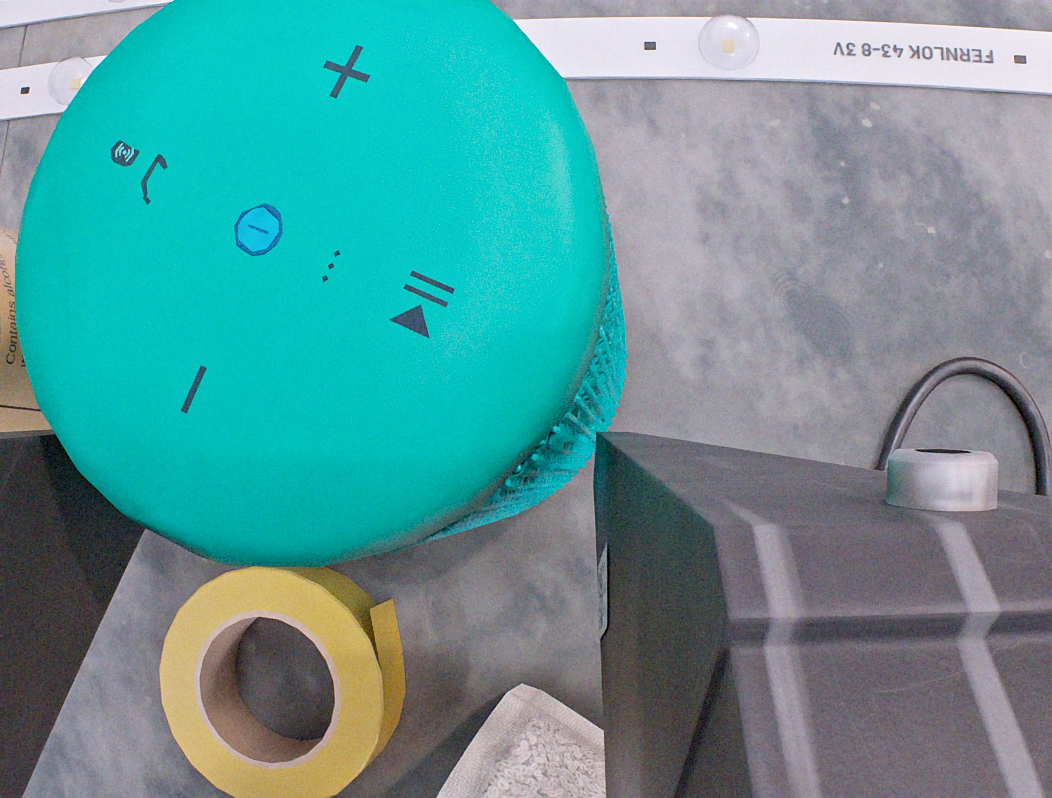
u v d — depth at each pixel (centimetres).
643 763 5.7
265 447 8.6
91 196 9.2
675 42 19.5
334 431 8.5
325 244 8.7
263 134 8.9
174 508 8.8
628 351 19.2
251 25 9.1
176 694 18.5
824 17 19.0
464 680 19.3
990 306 17.9
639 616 6.3
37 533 9.5
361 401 8.5
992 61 18.1
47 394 9.2
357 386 8.5
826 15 19.0
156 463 8.8
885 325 18.3
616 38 19.7
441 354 8.4
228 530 8.7
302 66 8.9
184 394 8.8
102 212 9.2
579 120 8.8
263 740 19.2
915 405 17.7
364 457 8.4
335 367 8.5
